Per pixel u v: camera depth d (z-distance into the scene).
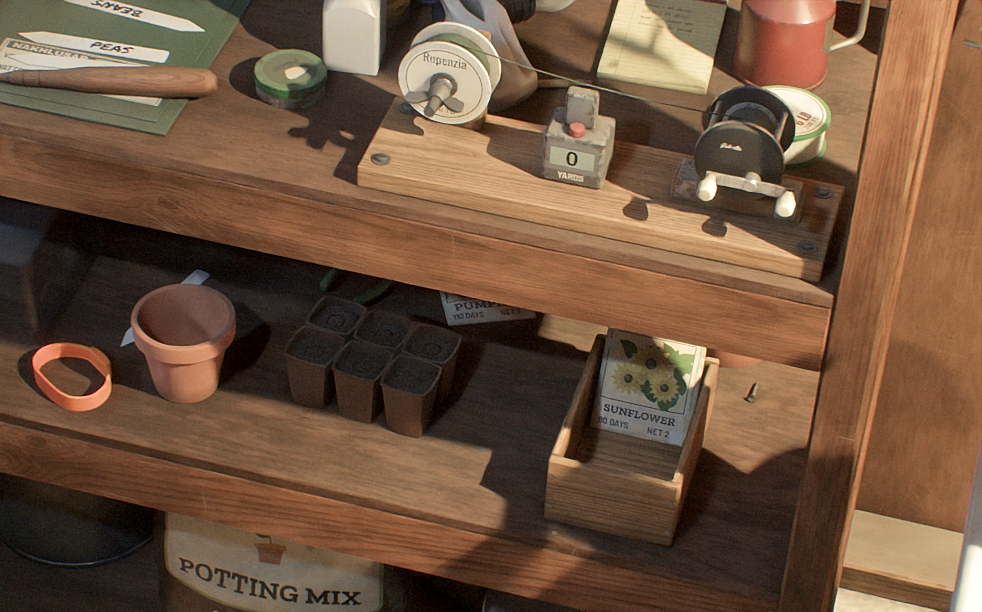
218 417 2.084
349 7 1.894
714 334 1.802
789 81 1.932
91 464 2.087
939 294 2.396
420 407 2.046
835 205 1.802
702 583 1.973
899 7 1.582
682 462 1.969
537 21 2.008
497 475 2.046
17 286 2.206
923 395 2.484
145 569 2.485
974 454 2.515
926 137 2.015
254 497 2.056
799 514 1.895
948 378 2.460
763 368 2.169
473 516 2.007
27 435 2.086
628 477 1.953
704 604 1.988
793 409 2.128
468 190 1.796
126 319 2.178
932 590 2.531
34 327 2.163
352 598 2.283
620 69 1.948
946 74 2.234
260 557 2.276
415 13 2.008
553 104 1.917
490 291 1.836
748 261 1.765
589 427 2.086
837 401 1.811
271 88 1.884
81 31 1.957
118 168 1.860
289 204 1.836
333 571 2.265
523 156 1.830
